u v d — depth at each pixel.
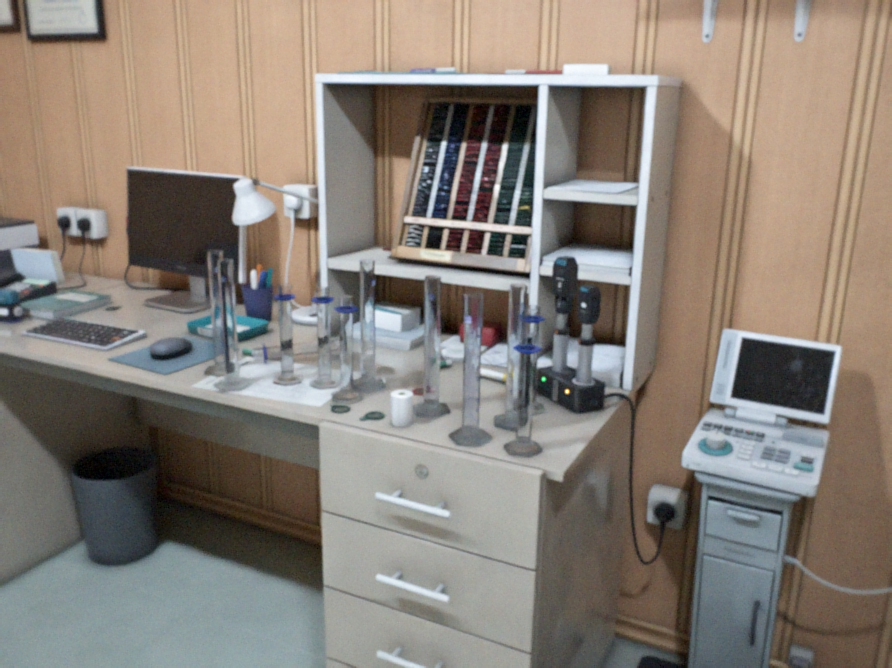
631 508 1.758
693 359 1.844
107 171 2.536
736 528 1.585
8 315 2.090
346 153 1.968
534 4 1.811
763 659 1.709
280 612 2.170
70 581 2.291
